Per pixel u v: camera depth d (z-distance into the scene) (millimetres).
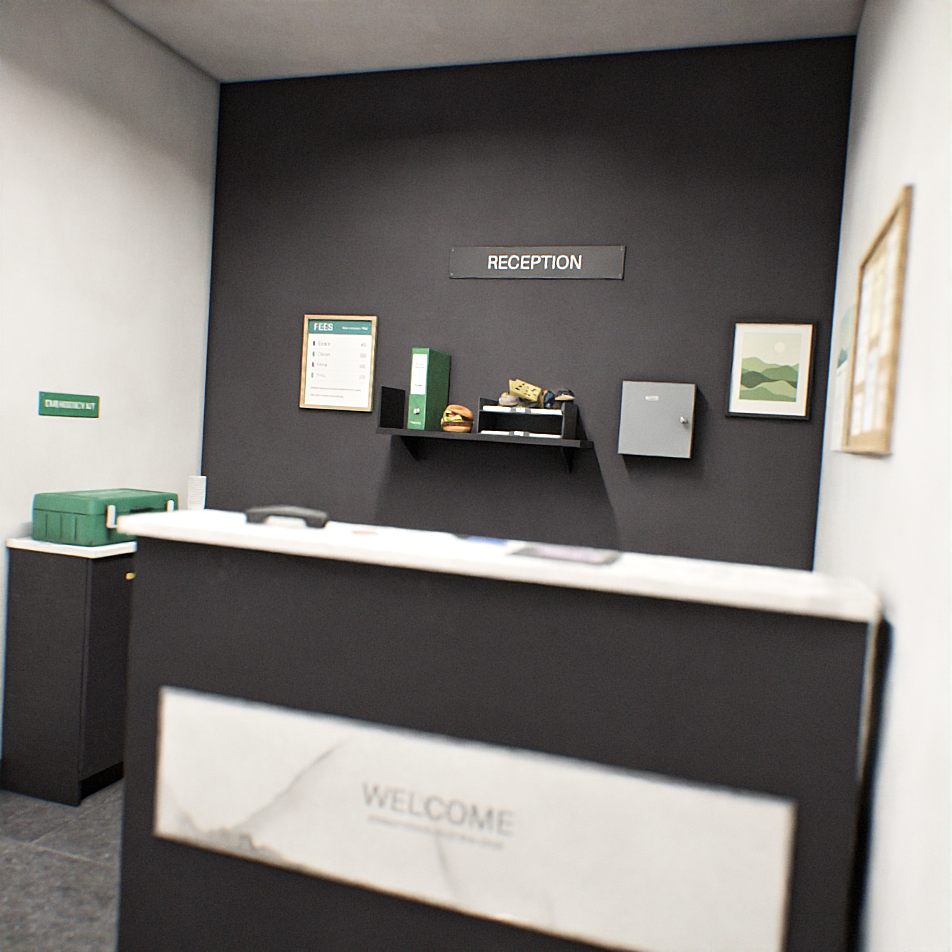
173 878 1787
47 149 2864
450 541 1712
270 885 1714
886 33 2073
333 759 1655
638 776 1471
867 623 1362
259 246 3678
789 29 2927
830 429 2749
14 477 2835
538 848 1531
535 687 1535
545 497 3310
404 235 3468
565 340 3272
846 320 2426
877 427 1654
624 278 3198
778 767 1409
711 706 1440
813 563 3005
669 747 1463
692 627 1447
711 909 1440
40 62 2811
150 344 3419
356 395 3542
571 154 3249
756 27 2928
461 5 2906
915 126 1529
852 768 1374
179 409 3622
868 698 1555
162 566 1778
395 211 3478
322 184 3578
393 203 3480
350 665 1648
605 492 3237
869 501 1739
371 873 1635
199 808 1753
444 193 3411
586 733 1508
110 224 3163
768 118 3028
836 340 2784
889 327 1599
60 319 2971
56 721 2777
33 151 2811
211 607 1743
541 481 3314
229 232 3722
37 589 2789
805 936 1402
